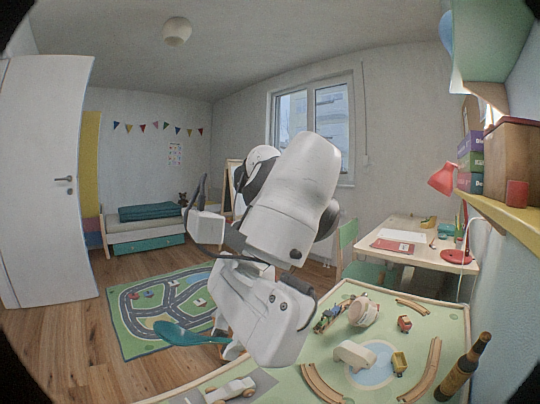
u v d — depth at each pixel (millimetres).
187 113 3327
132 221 2174
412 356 380
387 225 1271
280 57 2052
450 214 1327
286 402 297
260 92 2778
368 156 1820
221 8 1151
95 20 781
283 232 212
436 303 593
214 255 237
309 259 2337
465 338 353
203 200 212
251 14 1268
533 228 64
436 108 1330
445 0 569
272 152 522
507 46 161
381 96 1670
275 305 163
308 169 234
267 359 131
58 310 707
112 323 873
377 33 1365
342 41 1615
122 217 2047
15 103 429
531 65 124
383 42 1485
